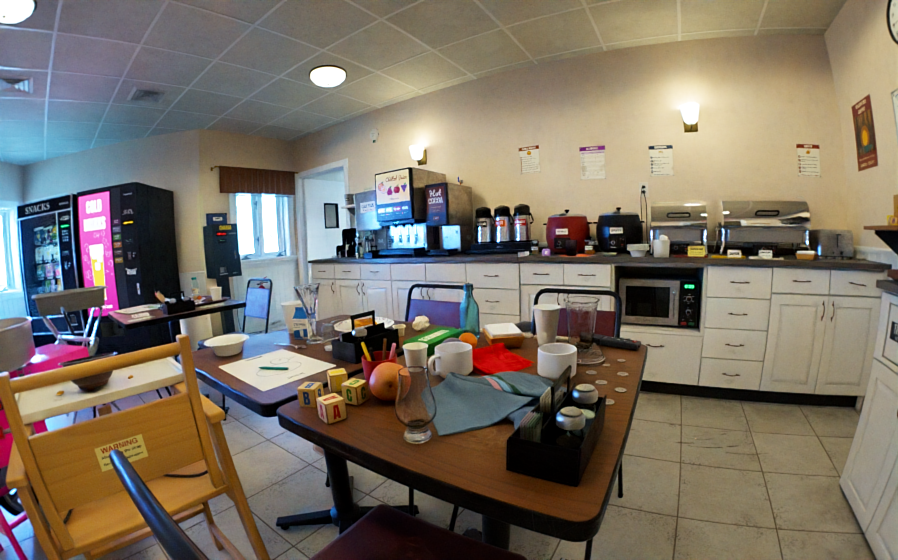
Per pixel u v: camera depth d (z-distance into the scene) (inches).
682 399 81.65
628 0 72.26
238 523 47.33
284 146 187.03
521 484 17.13
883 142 47.20
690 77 88.81
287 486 58.21
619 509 48.50
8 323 36.20
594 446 19.45
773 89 75.70
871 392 34.05
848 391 56.99
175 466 24.34
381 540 26.11
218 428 27.79
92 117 102.70
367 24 85.94
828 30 59.00
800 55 68.35
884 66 40.20
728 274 72.45
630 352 35.81
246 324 174.00
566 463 16.53
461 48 103.33
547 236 109.14
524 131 121.13
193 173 148.02
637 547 40.18
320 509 52.66
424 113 142.11
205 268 154.90
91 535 18.04
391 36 93.66
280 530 46.98
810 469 44.56
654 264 82.71
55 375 17.23
